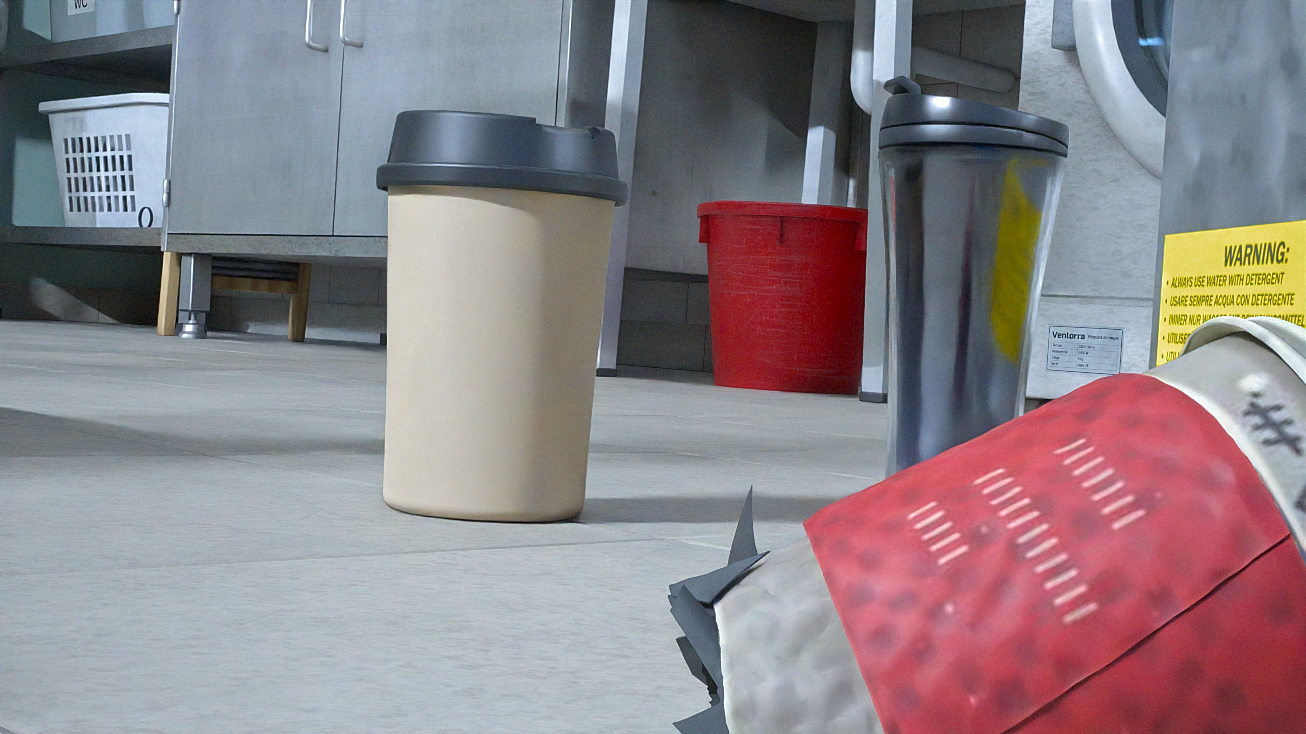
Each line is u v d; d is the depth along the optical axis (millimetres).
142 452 820
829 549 292
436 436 629
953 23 2699
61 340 2539
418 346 632
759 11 2663
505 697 341
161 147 3589
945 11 2534
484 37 2537
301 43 2870
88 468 733
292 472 771
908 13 2074
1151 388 295
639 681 364
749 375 2275
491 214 621
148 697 322
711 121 2607
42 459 760
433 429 630
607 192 638
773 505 757
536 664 375
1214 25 655
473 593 466
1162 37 1822
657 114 2530
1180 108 681
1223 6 649
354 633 398
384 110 2704
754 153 2674
